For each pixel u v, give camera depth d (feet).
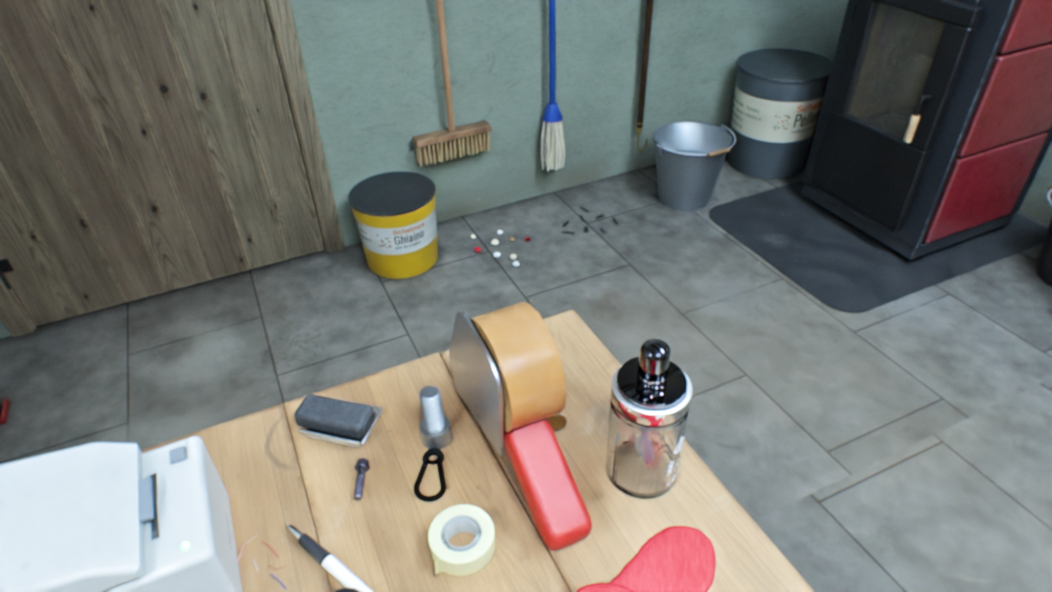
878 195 7.398
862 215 7.807
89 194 6.684
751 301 7.075
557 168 8.508
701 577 1.792
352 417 2.191
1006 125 6.690
